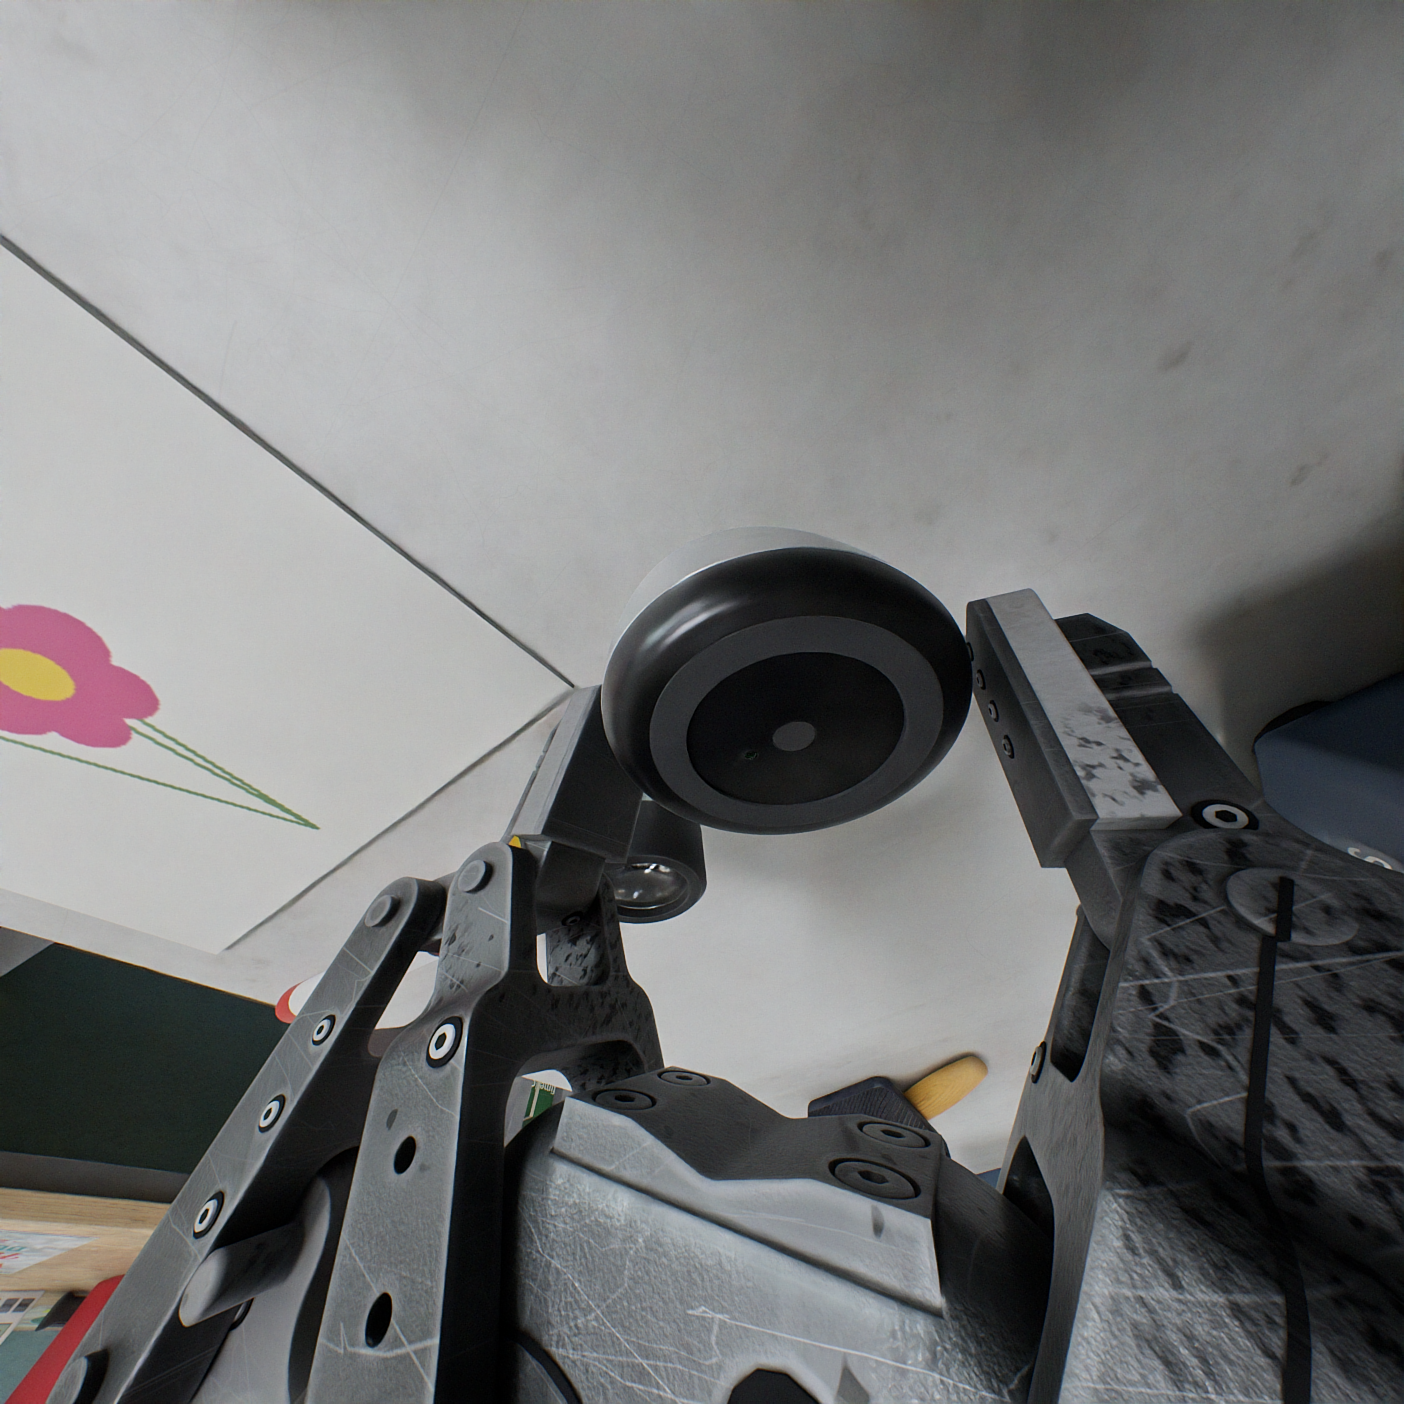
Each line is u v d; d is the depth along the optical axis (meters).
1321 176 0.083
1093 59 0.073
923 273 0.085
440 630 0.110
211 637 0.106
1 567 0.095
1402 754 0.118
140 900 0.150
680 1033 0.240
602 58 0.069
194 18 0.064
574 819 0.068
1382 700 0.130
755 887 0.179
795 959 0.211
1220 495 0.113
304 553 0.099
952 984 0.237
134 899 0.149
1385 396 0.104
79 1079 1.052
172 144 0.070
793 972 0.217
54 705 0.112
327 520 0.096
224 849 0.141
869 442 0.100
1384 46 0.075
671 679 0.051
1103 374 0.097
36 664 0.106
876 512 0.108
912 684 0.053
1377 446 0.110
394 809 0.139
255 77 0.067
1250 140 0.080
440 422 0.091
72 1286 0.711
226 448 0.088
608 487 0.100
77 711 0.113
